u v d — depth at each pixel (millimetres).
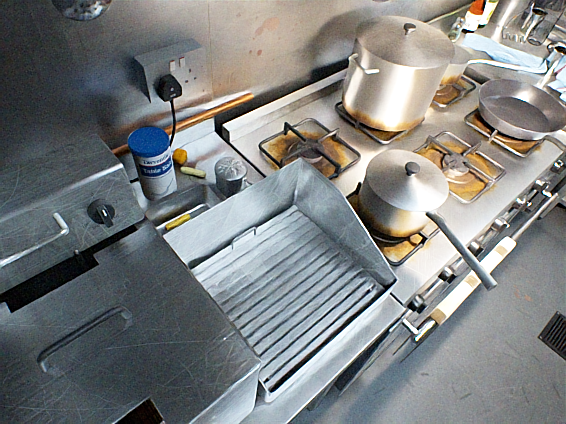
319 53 1203
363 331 762
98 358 450
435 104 1289
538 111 1236
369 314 785
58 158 510
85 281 507
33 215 470
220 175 856
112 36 750
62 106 773
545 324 1814
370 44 993
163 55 818
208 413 443
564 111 1174
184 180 959
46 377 433
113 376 440
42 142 793
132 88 851
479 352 1702
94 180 500
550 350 1738
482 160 1138
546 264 2026
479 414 1546
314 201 856
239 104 1052
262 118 1116
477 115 1272
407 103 1040
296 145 1100
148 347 463
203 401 432
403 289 853
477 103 1314
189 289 513
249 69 1048
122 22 746
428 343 1707
